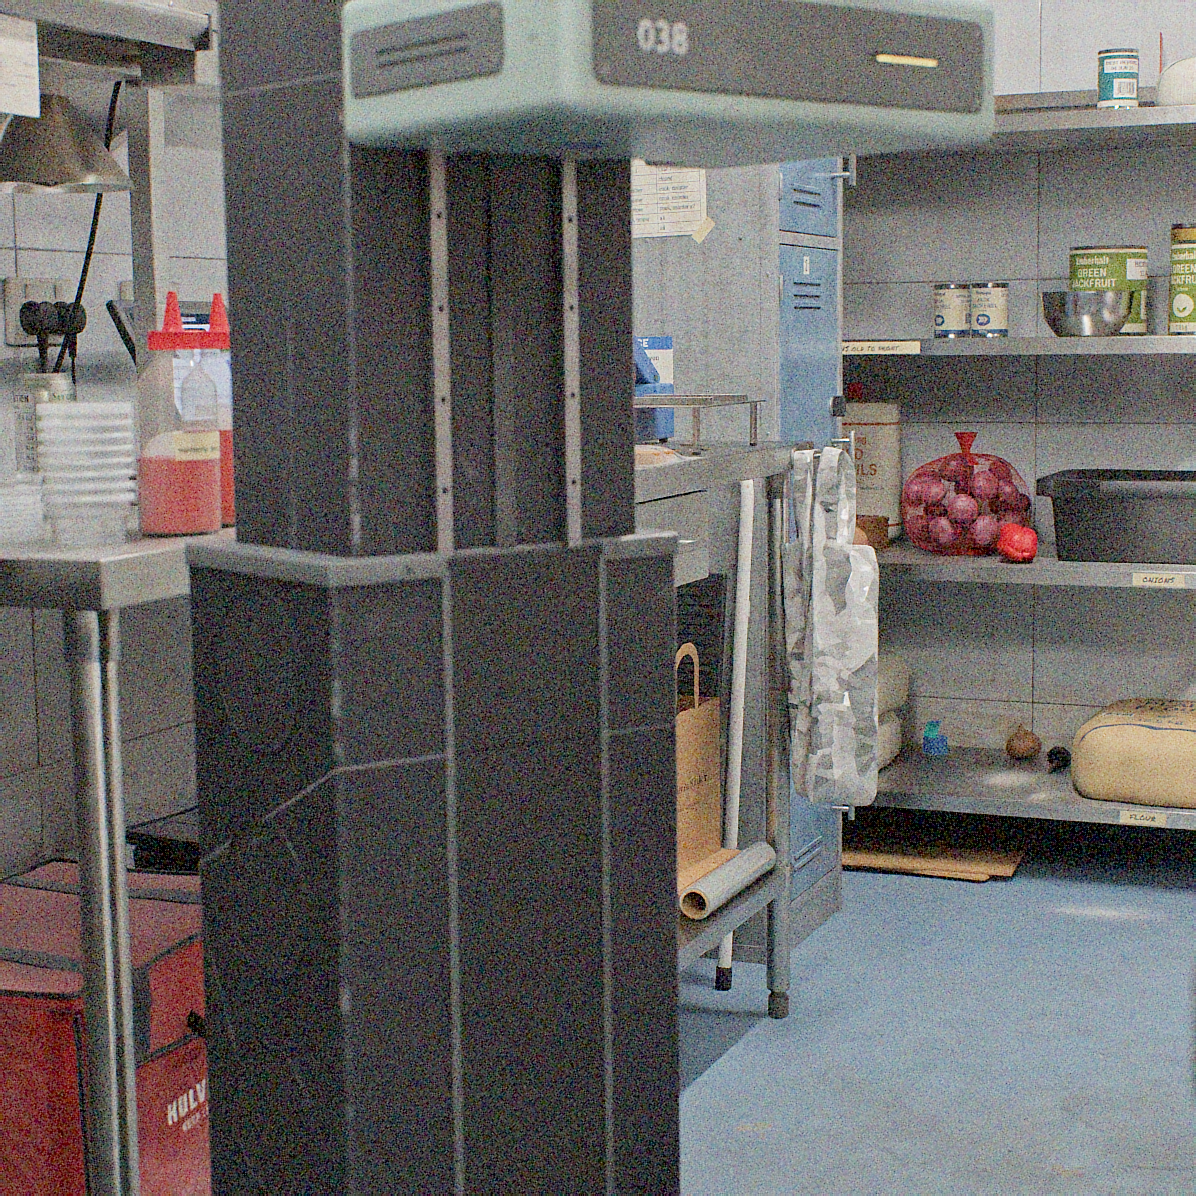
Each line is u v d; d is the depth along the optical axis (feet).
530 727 4.827
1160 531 13.209
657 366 11.700
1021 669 15.004
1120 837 14.731
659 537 5.008
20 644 8.055
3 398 7.911
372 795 4.579
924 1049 10.428
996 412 14.860
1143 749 13.142
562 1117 4.986
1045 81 14.463
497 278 4.704
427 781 4.665
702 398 9.696
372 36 4.256
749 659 11.693
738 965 11.857
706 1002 11.206
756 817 11.786
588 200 4.854
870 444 14.609
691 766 10.463
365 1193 4.658
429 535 4.663
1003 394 14.826
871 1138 9.285
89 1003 5.580
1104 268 13.668
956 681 15.197
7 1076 6.046
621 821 5.021
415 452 4.622
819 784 10.322
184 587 5.626
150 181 7.481
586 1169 5.046
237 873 4.909
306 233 4.589
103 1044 5.579
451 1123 4.788
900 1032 10.686
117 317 7.753
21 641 8.060
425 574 4.606
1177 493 13.032
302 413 4.667
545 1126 4.957
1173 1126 9.379
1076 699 14.875
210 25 6.776
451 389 4.666
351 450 4.530
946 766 14.460
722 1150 9.170
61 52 6.889
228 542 4.953
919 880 13.645
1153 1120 9.453
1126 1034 10.611
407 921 4.664
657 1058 5.158
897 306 15.045
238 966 4.947
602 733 4.954
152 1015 6.265
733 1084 9.975
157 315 7.542
